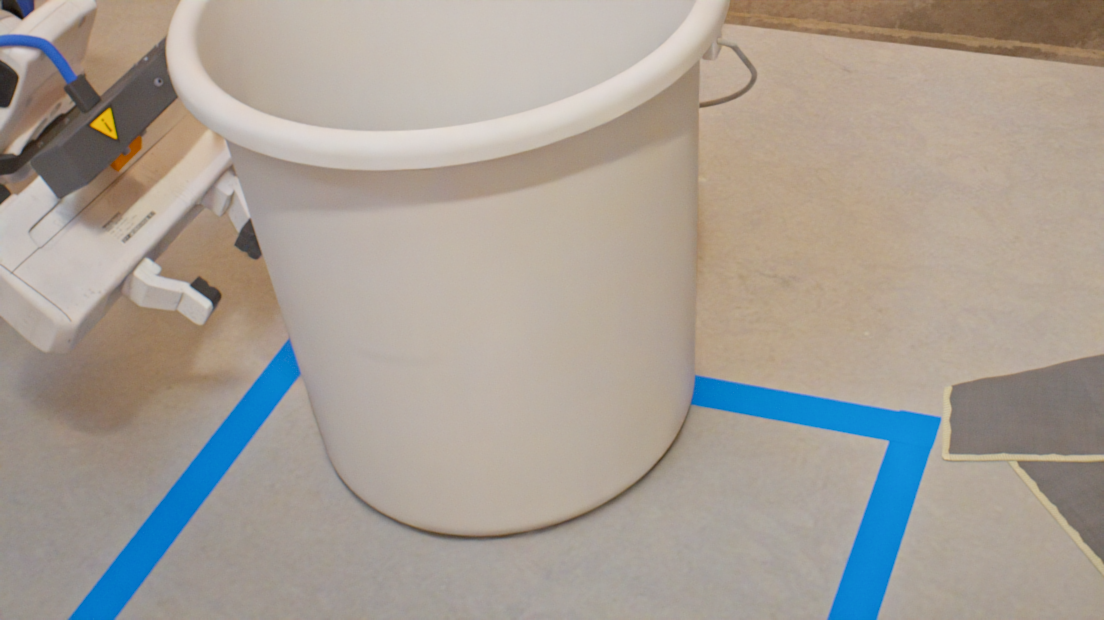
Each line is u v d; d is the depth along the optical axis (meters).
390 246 0.873
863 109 1.347
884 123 1.329
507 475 0.957
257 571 0.981
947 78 1.378
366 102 1.091
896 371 1.091
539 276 0.895
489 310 0.896
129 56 1.481
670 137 0.926
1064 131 1.306
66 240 0.984
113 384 1.123
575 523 0.998
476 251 0.875
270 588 0.969
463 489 0.961
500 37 1.109
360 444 0.970
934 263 1.181
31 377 1.134
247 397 1.105
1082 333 1.112
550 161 0.863
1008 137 1.304
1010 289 1.153
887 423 1.052
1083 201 1.231
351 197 0.861
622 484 0.999
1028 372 1.065
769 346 1.118
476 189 0.856
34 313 0.957
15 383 1.129
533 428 0.944
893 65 1.400
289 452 1.061
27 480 1.053
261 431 1.078
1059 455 1.018
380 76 1.092
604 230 0.905
